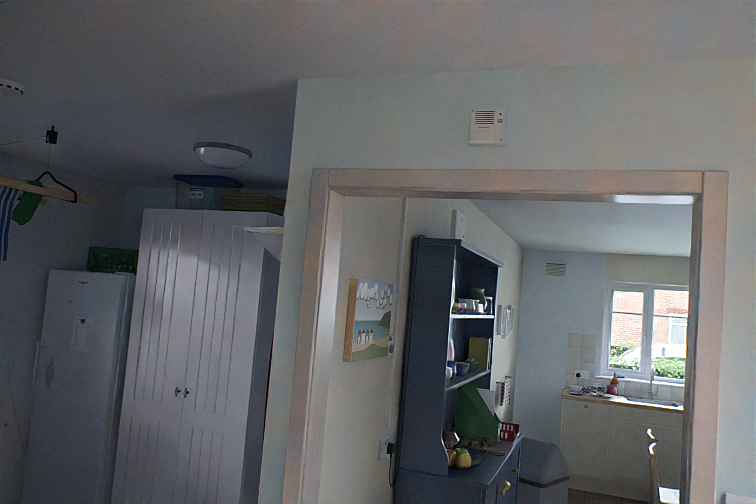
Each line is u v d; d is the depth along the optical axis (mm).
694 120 1645
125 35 1816
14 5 1673
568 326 6751
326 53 1825
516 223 5016
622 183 1676
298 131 2044
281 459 1948
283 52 1845
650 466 3864
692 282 1652
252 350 3572
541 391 6778
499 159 1810
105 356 3845
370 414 2545
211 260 3730
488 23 1548
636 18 1459
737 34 1497
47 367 3991
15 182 2635
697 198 1652
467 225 4113
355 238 2293
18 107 2719
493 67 1826
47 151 3652
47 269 4131
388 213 2622
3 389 3872
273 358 1992
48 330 4019
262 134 2835
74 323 3952
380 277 2571
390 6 1501
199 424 3642
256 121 2625
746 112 1606
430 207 3236
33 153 3750
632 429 5928
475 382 4022
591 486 6059
